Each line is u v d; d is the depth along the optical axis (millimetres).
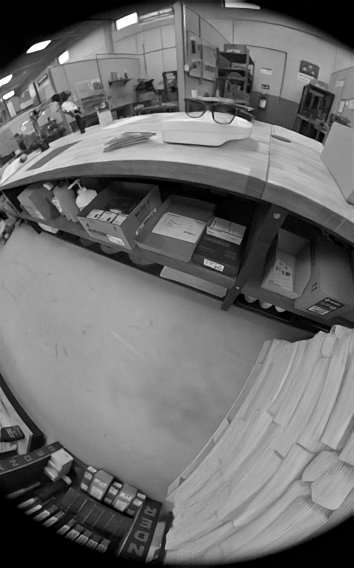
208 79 1146
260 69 1247
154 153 295
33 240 1327
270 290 588
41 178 424
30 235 1379
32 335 859
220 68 1046
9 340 816
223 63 1099
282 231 580
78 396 703
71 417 628
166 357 836
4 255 1285
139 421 665
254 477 196
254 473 216
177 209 799
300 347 469
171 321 927
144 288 1024
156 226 742
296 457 167
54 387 708
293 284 594
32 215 905
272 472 174
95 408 680
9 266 1186
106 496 297
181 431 643
